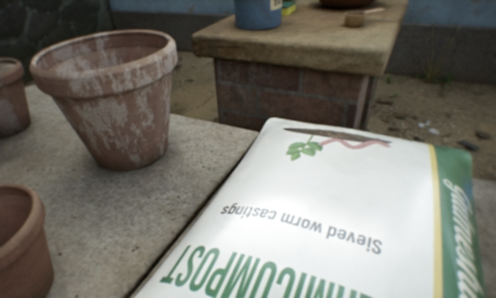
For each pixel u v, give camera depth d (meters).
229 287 0.229
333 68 0.699
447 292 0.212
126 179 0.479
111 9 2.726
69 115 0.426
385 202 0.265
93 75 0.366
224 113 0.970
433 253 0.231
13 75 0.567
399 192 0.274
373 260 0.224
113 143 0.449
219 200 0.311
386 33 0.720
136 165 0.489
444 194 0.285
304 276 0.222
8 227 0.338
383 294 0.207
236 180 0.326
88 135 0.444
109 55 0.527
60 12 2.359
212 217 0.291
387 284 0.212
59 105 0.421
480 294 0.228
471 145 1.289
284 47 0.727
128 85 0.384
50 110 0.701
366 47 0.652
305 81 0.789
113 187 0.466
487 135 1.338
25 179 0.497
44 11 2.249
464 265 0.233
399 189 0.278
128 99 0.405
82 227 0.404
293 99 0.832
